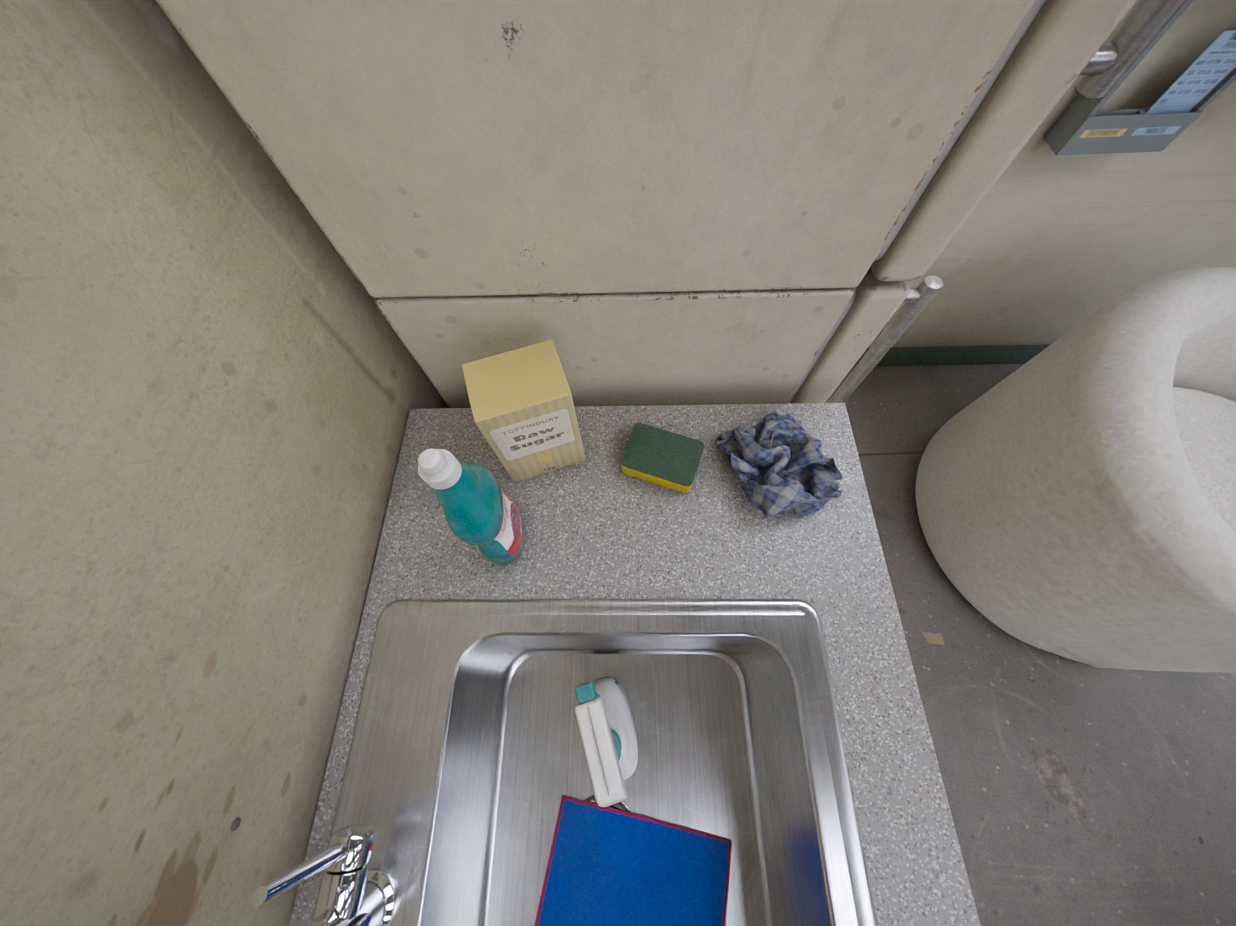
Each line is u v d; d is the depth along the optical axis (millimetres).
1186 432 1066
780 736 494
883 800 419
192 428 314
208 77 330
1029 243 1223
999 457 1100
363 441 515
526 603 500
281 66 290
